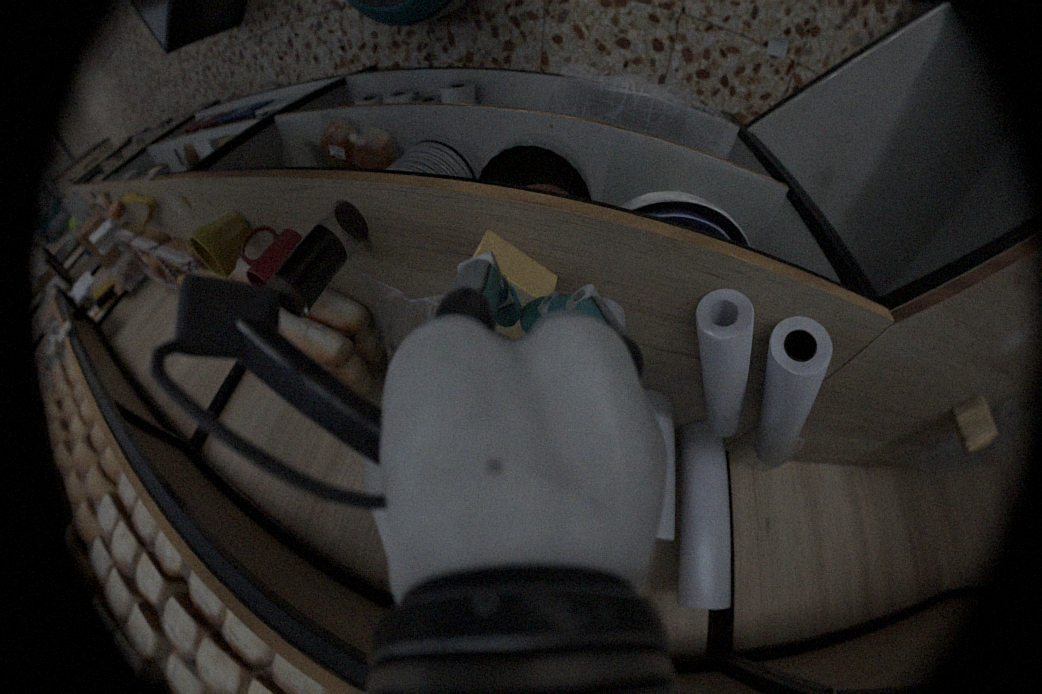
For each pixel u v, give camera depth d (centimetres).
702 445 49.6
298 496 49.7
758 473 60.4
